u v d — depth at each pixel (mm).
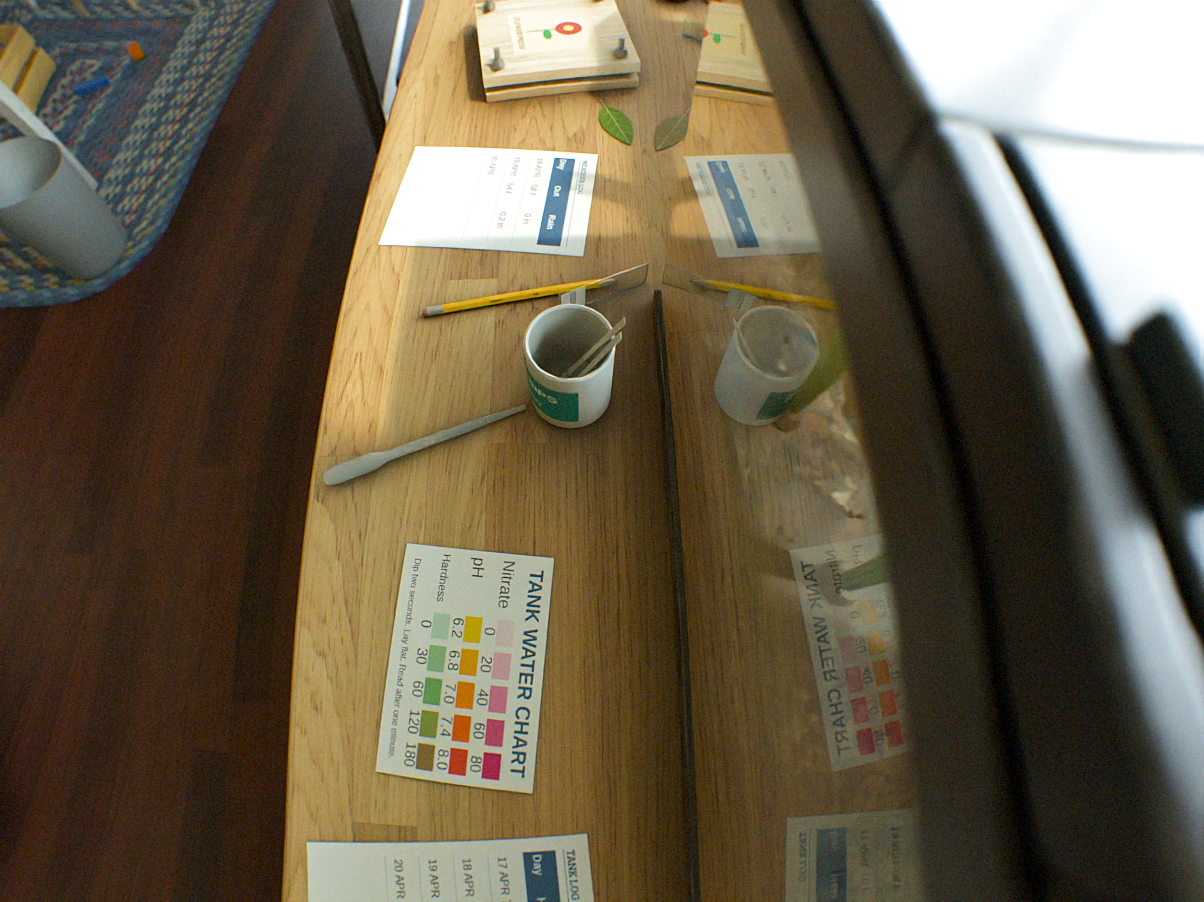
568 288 474
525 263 490
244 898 915
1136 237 85
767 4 161
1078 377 74
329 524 401
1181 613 65
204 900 910
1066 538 69
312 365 1349
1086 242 84
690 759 335
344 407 435
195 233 1509
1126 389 74
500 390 444
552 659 373
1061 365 75
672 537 390
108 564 1143
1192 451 65
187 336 1375
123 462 1237
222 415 1293
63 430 1263
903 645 104
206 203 1555
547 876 320
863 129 120
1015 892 72
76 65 1828
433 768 342
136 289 1432
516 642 375
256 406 1304
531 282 482
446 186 522
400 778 339
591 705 363
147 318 1395
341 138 1657
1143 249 84
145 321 1391
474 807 335
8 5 1961
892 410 110
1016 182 93
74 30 1913
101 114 1721
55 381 1315
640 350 461
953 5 113
